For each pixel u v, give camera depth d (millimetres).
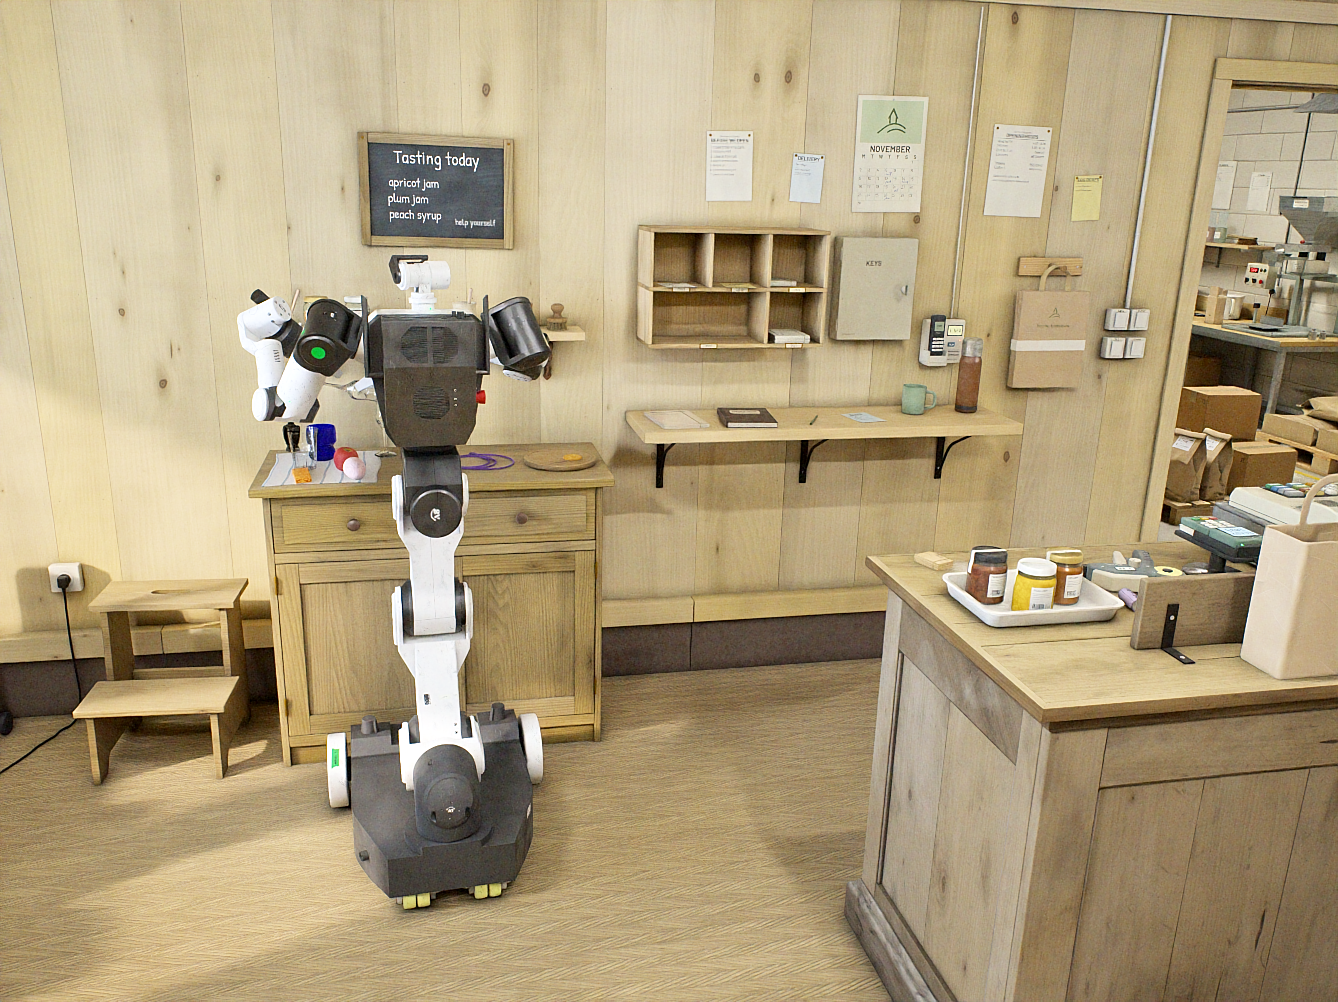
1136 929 1943
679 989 2380
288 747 3198
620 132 3359
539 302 3458
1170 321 3945
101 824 2915
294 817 2970
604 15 3253
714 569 3849
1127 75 3646
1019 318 3742
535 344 2544
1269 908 1997
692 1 3294
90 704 3062
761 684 3824
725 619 3853
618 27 3271
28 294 3146
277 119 3151
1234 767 1865
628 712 3600
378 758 2950
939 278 3713
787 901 2680
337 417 3427
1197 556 2420
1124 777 1821
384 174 3242
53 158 3061
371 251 3307
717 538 3818
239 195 3187
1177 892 1938
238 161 3161
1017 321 3752
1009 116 3602
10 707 3443
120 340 3232
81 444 3292
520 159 3321
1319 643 1813
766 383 3692
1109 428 4020
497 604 3213
